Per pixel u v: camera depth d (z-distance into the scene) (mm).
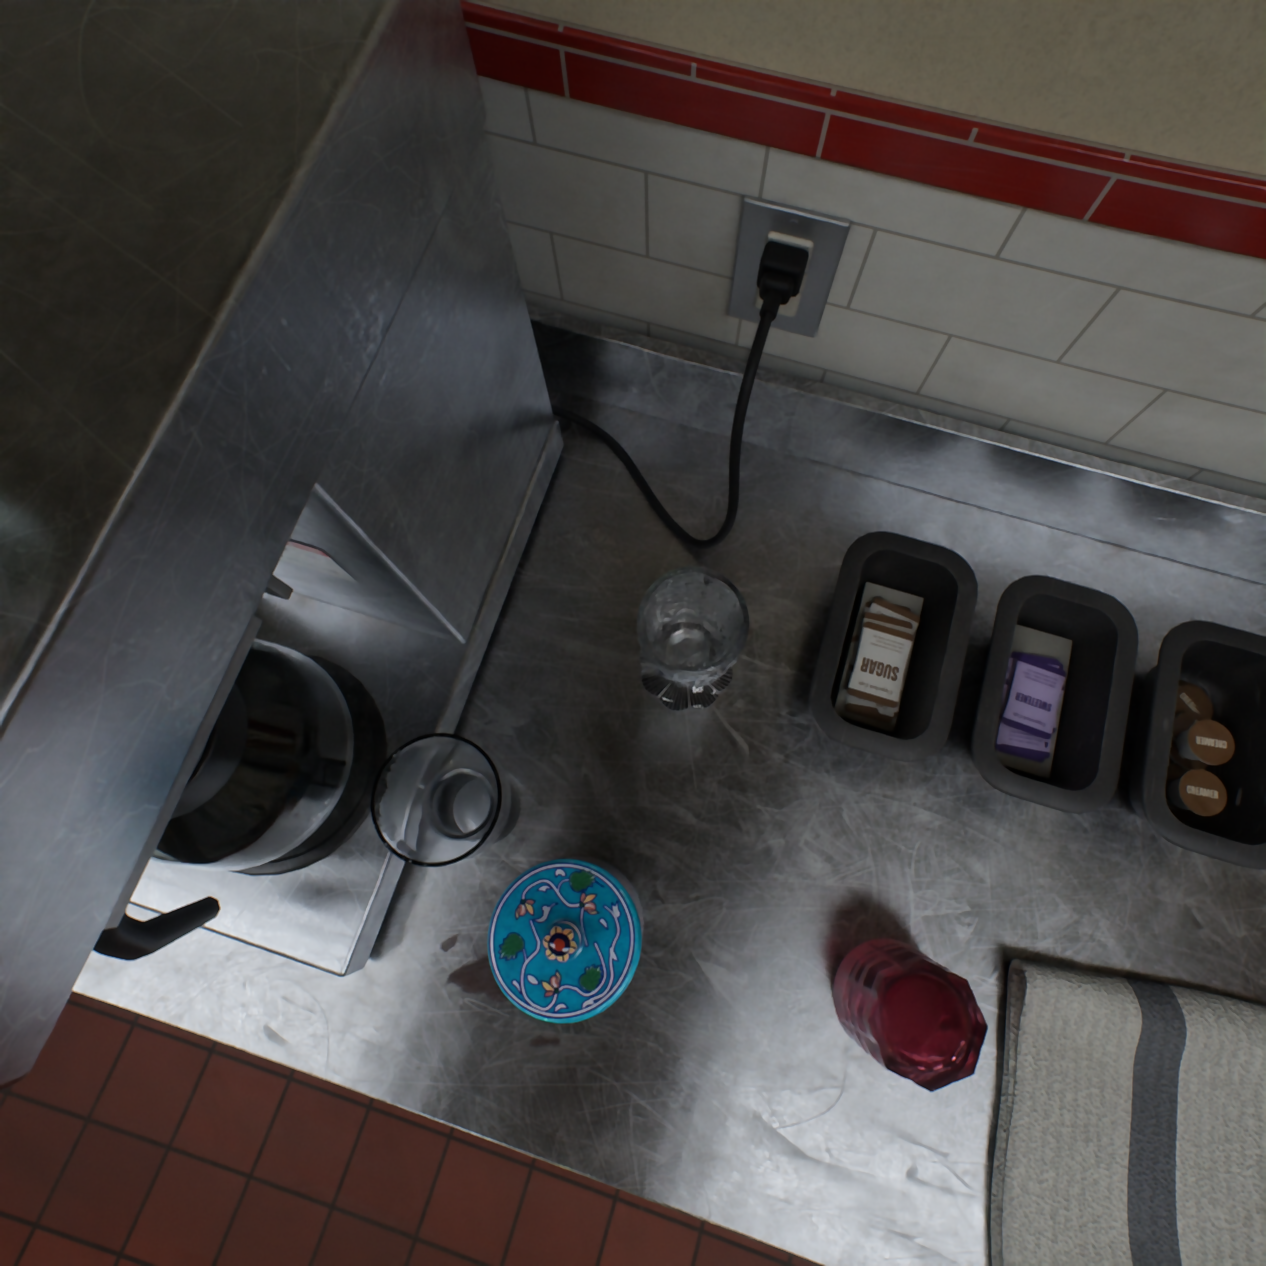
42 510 229
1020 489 646
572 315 668
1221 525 609
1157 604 667
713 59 413
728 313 597
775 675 652
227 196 260
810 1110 563
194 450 253
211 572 279
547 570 679
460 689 608
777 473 703
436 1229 1310
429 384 412
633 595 672
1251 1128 550
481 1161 1336
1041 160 405
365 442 365
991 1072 569
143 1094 1369
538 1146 558
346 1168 1335
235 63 276
